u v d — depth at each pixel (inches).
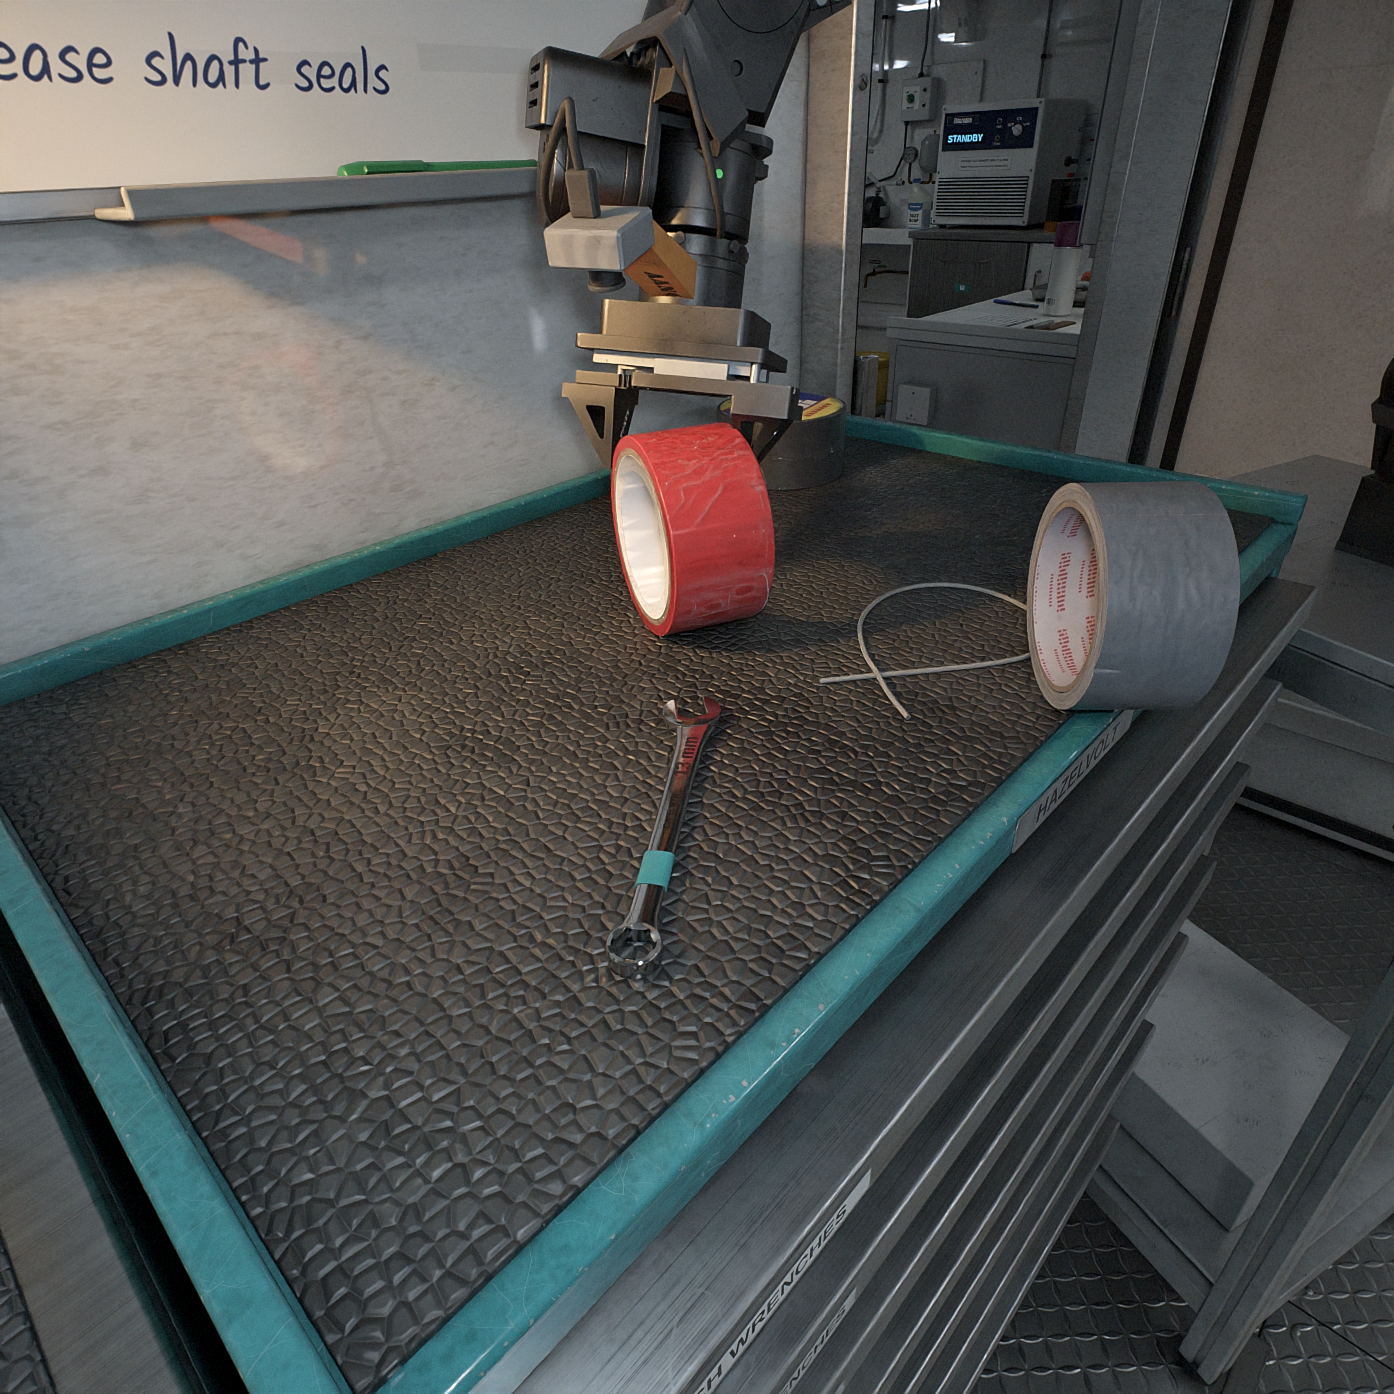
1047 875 15.18
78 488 18.88
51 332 17.65
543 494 27.13
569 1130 9.92
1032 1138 21.60
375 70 20.00
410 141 21.07
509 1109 10.17
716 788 15.18
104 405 18.71
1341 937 61.24
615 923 12.58
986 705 17.10
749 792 15.05
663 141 17.43
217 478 20.82
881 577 22.38
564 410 27.45
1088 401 67.16
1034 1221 28.09
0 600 18.56
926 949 13.88
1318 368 57.66
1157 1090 41.29
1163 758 17.91
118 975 12.10
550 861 13.75
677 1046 10.80
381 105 20.34
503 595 22.31
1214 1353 38.04
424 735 16.94
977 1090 15.12
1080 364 66.48
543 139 17.51
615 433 20.09
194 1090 10.53
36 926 12.09
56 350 17.81
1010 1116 17.95
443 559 24.51
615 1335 9.48
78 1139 13.94
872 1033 12.60
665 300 18.10
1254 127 54.71
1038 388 74.78
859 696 17.55
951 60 161.53
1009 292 148.56
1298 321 57.40
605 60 16.05
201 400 20.02
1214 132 57.40
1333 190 53.64
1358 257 54.09
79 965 11.47
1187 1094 41.07
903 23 164.65
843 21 28.42
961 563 22.94
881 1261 13.58
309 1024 11.29
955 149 150.07
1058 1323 41.90
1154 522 14.43
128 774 16.20
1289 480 37.55
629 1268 10.05
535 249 24.82
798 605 21.18
